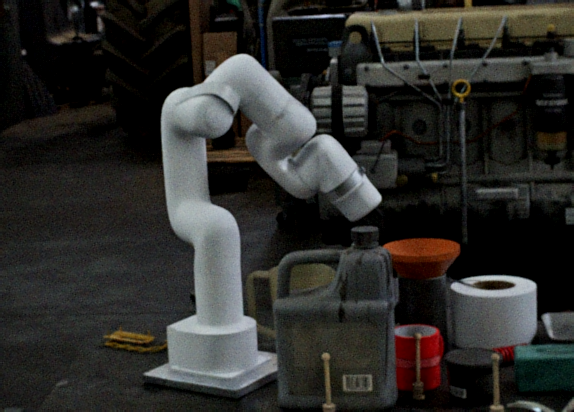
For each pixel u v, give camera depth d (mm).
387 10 4088
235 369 2404
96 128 12439
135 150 11023
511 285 2591
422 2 4243
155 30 11118
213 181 9032
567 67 3806
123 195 9095
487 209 3965
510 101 3994
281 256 7162
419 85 3955
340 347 2214
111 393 2395
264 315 6068
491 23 3998
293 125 2406
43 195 9234
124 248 7524
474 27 4004
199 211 2410
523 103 4013
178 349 2429
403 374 2328
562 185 3990
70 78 14051
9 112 12749
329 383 2198
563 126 3834
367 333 2204
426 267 2478
